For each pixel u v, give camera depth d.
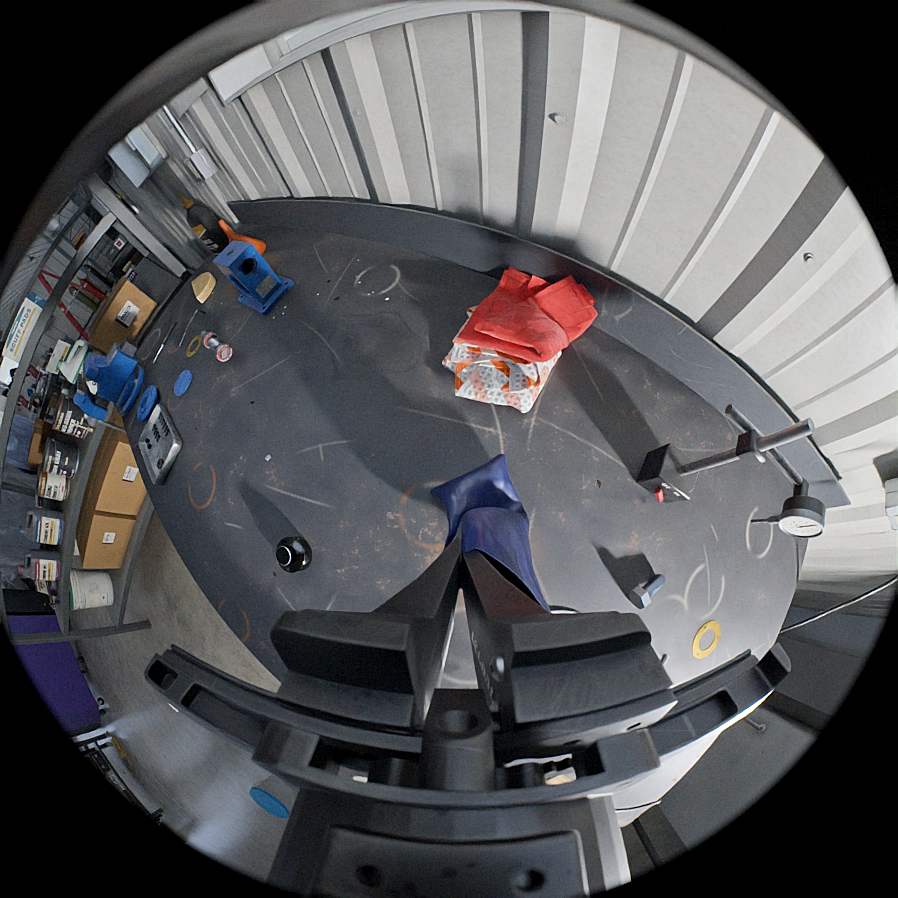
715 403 0.323
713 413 0.329
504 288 0.406
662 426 0.336
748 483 0.290
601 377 0.366
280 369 0.434
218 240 0.536
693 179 0.135
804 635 0.384
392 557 0.335
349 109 0.223
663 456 0.278
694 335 0.269
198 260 1.649
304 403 0.408
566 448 0.346
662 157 0.138
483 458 0.355
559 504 0.329
